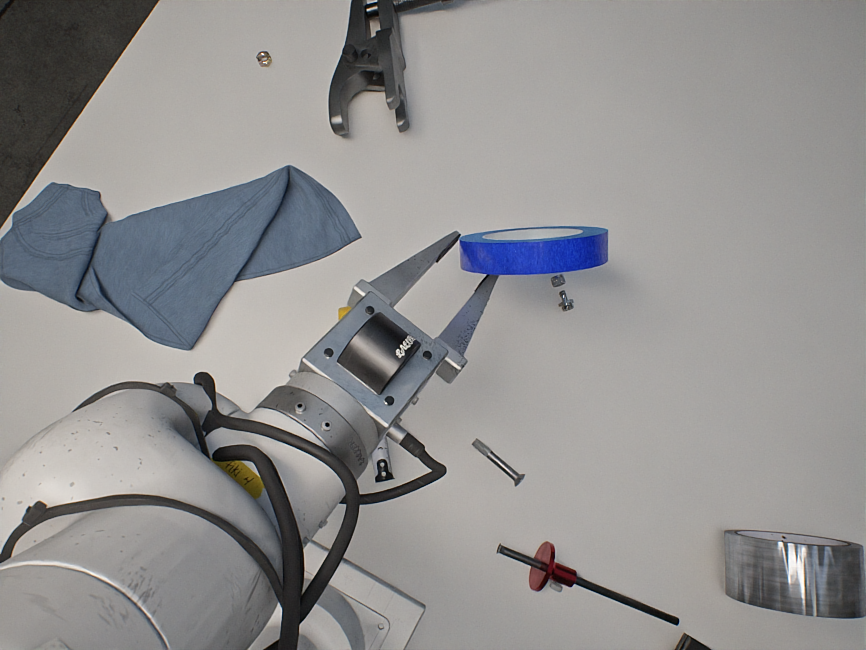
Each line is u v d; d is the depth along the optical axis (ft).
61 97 5.162
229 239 2.144
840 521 2.010
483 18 2.338
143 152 2.252
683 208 2.201
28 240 2.136
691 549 1.998
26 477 0.795
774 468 2.041
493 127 2.260
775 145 2.240
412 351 1.323
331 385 1.283
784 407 2.076
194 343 2.099
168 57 2.318
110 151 2.253
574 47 2.314
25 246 2.128
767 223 2.189
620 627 1.959
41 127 5.116
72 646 0.503
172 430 0.933
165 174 2.236
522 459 2.052
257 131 2.263
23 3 5.319
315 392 1.269
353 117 2.270
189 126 2.268
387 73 2.079
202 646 0.655
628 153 2.239
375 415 1.298
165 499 0.783
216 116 2.275
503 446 2.059
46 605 0.527
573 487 2.035
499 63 2.305
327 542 2.009
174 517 0.764
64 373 2.112
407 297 2.151
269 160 2.243
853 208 2.197
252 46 2.324
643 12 2.338
